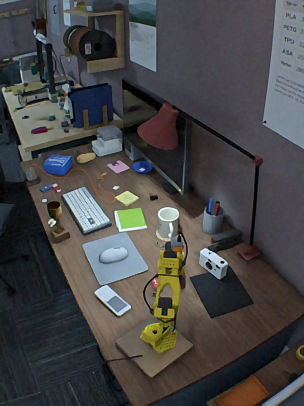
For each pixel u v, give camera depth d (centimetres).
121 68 198.7
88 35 179.2
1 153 348.3
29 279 210.9
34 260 225.0
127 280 120.3
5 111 408.8
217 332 101.8
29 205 274.6
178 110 99.4
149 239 137.5
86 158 179.5
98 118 207.5
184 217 148.4
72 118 218.6
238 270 123.2
